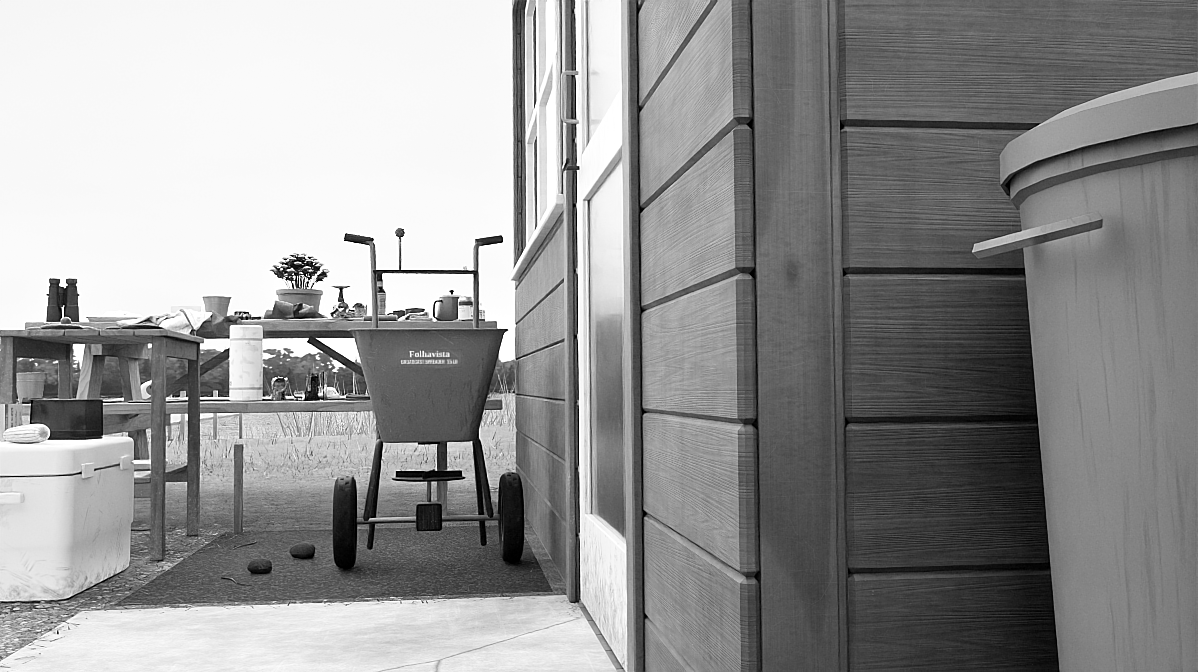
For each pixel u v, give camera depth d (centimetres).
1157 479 81.0
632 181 173.4
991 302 118.7
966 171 118.9
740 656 114.5
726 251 119.6
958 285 118.3
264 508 473.7
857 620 115.4
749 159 116.1
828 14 117.8
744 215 115.7
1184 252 78.5
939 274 118.7
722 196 121.3
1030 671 117.6
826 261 116.6
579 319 259.8
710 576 127.5
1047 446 94.5
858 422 116.9
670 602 150.7
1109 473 84.8
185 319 449.5
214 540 375.6
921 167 118.3
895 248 117.6
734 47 116.7
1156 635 81.6
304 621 244.4
